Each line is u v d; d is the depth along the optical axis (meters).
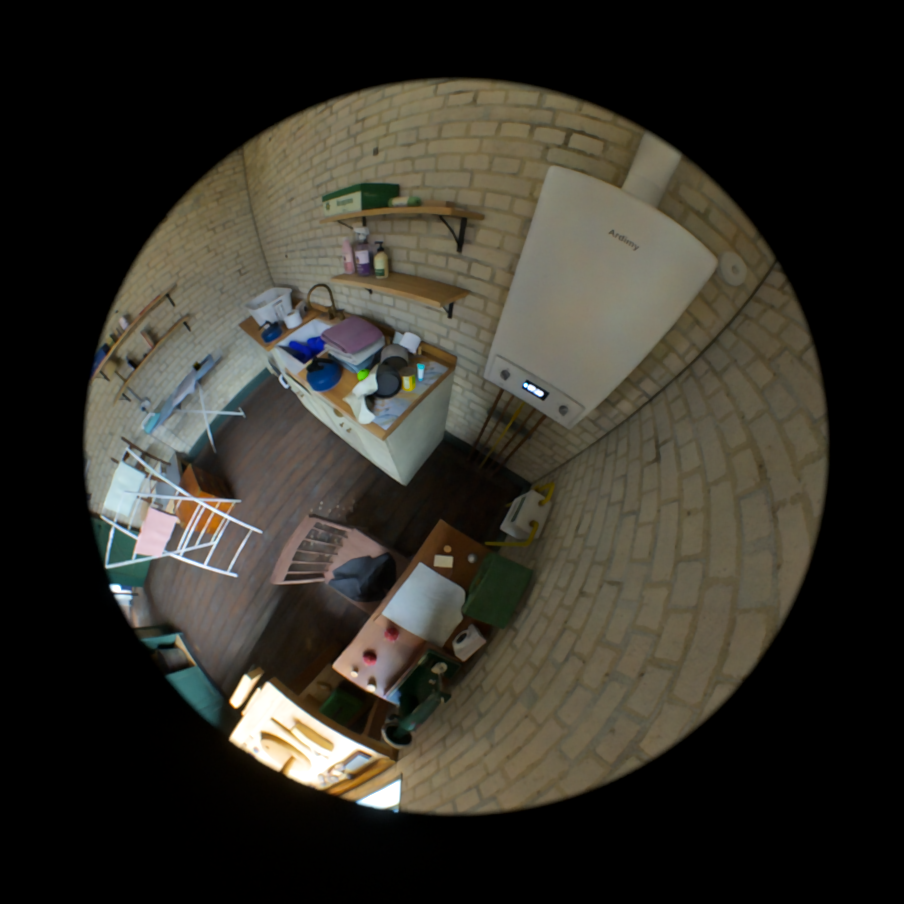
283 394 1.892
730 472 0.176
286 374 1.348
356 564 0.942
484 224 0.442
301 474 1.535
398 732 0.219
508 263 0.540
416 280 0.716
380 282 0.681
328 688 0.576
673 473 0.357
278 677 0.573
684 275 0.140
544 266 0.319
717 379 0.253
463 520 1.588
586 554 0.545
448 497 1.661
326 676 0.645
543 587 0.636
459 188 0.341
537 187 0.255
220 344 1.119
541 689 0.255
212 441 1.378
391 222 0.534
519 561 0.971
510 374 0.625
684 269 0.131
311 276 1.010
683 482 0.311
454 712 0.344
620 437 0.728
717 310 0.193
